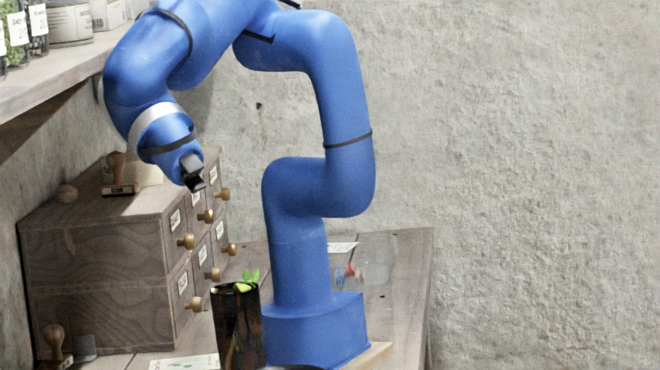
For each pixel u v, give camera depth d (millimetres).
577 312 3169
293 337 2170
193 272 2594
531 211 3138
